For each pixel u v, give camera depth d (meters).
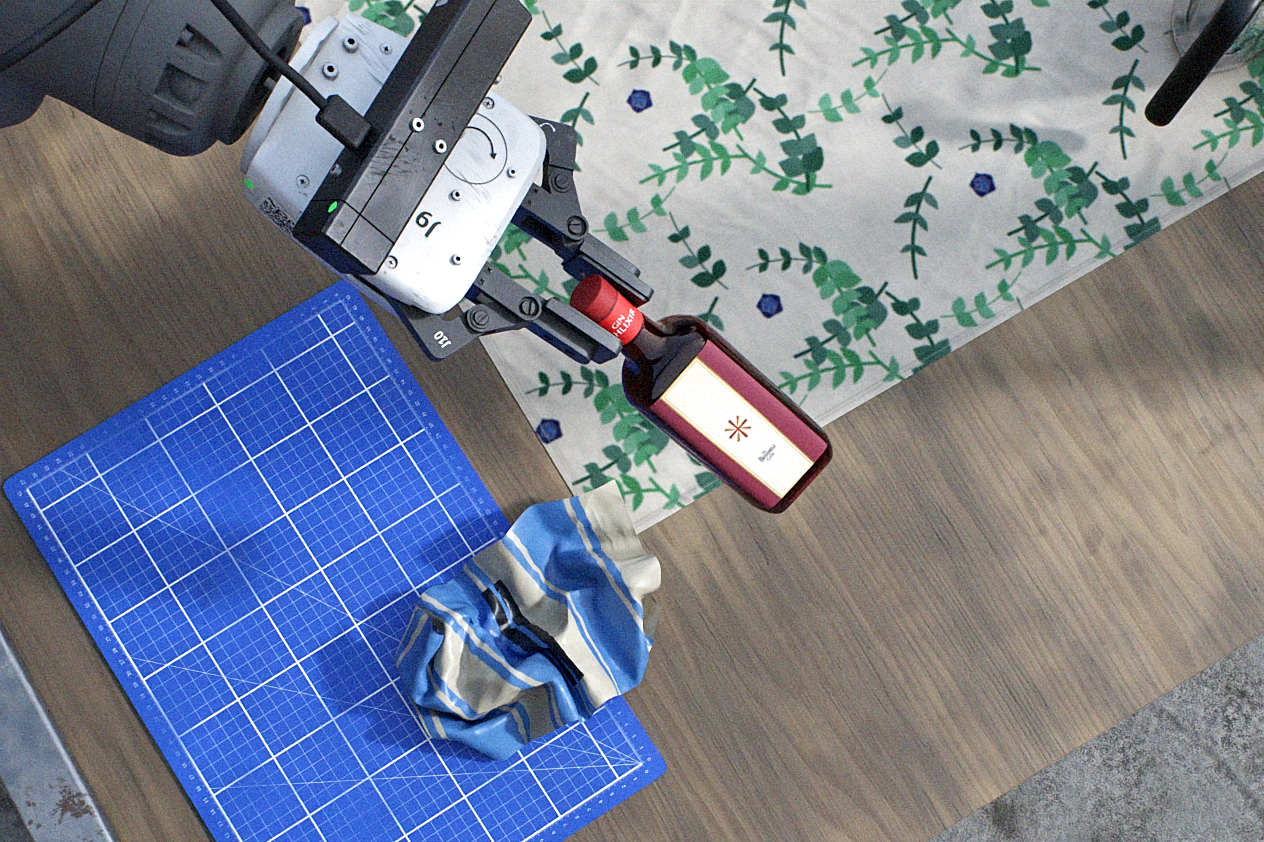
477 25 0.443
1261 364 0.899
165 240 0.893
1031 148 0.917
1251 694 1.391
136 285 0.888
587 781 0.845
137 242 0.893
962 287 0.901
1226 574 0.878
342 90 0.474
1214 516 0.883
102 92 0.448
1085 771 1.375
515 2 0.451
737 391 0.579
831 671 0.862
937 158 0.914
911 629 0.867
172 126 0.462
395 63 0.483
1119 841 1.366
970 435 0.887
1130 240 0.909
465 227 0.498
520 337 0.889
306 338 0.883
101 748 0.844
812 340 0.893
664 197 0.905
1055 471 0.885
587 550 0.859
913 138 0.916
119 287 0.888
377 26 0.483
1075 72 0.926
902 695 0.861
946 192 0.911
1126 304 0.903
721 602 0.867
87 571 0.857
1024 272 0.904
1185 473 0.887
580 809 0.843
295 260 0.893
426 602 0.829
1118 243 0.908
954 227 0.907
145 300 0.887
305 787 0.840
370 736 0.846
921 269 0.902
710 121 0.914
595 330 0.528
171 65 0.444
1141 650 0.869
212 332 0.885
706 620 0.865
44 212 0.894
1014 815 1.367
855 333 0.895
